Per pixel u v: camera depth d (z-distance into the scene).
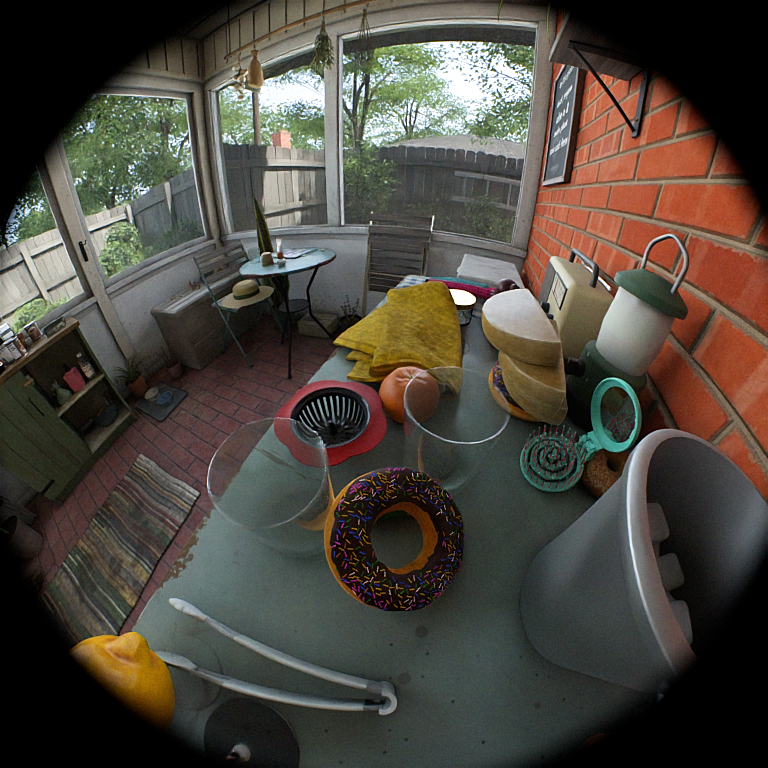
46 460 0.650
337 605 0.147
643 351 0.188
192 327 1.540
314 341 1.989
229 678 0.087
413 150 2.731
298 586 0.155
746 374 0.098
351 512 0.148
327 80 0.907
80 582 0.495
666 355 0.219
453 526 0.168
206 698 0.075
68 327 0.723
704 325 0.154
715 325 0.136
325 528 0.147
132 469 1.013
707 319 0.149
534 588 0.130
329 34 0.676
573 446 0.228
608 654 0.052
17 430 0.498
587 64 0.166
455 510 0.179
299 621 0.135
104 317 1.131
